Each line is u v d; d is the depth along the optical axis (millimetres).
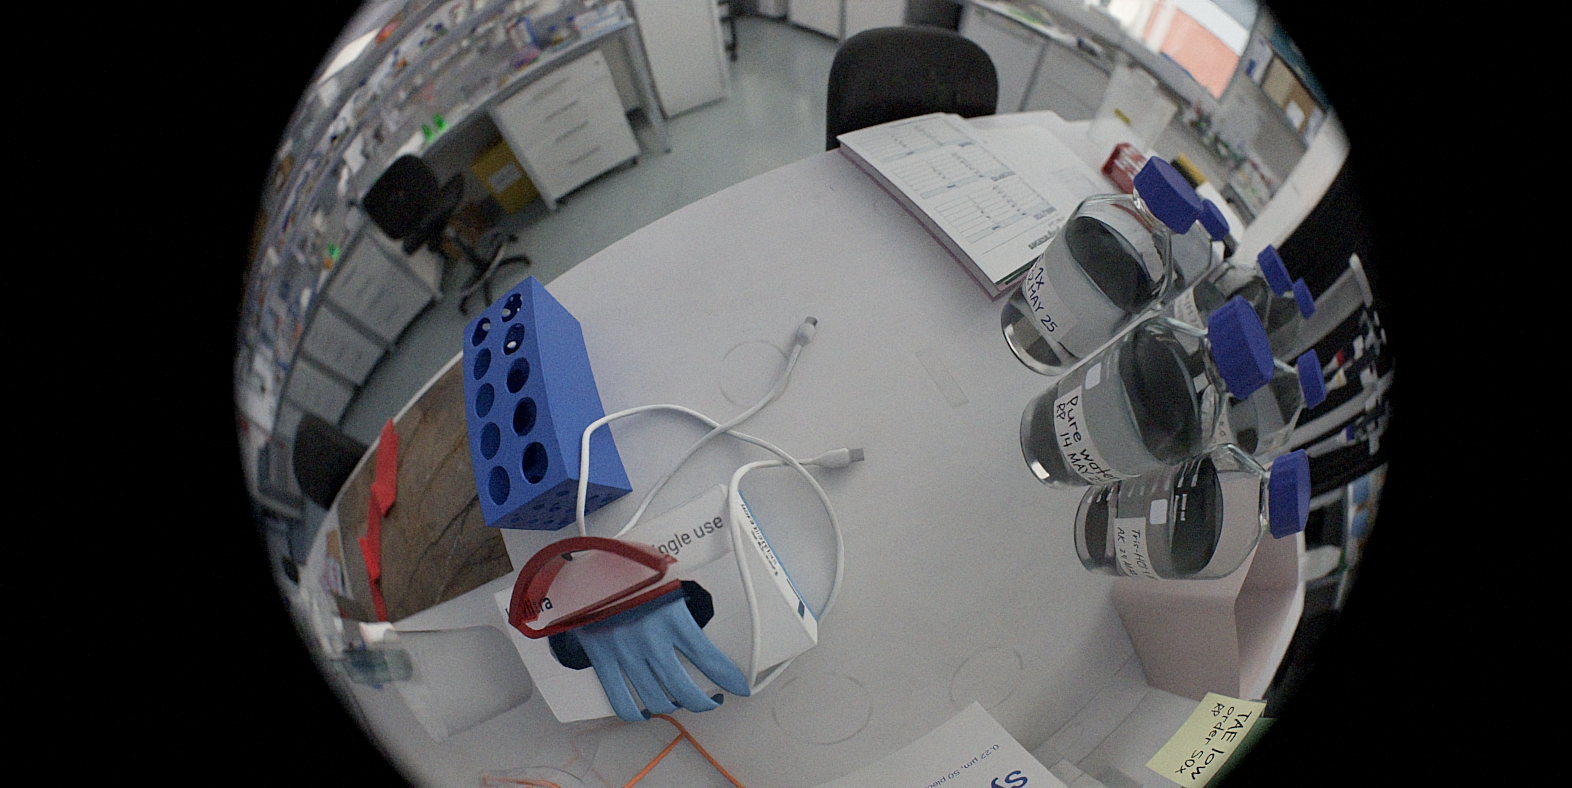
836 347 333
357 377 1113
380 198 551
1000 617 236
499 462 194
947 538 267
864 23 2157
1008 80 1543
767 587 199
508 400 212
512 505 182
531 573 158
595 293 362
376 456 264
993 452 294
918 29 386
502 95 912
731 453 296
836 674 223
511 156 1413
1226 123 666
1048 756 143
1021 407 309
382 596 171
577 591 189
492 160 1333
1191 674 103
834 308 349
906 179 393
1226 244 302
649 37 1401
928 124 451
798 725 201
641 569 200
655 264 374
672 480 286
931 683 215
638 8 1182
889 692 214
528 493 187
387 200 593
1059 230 370
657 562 168
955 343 335
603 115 1392
